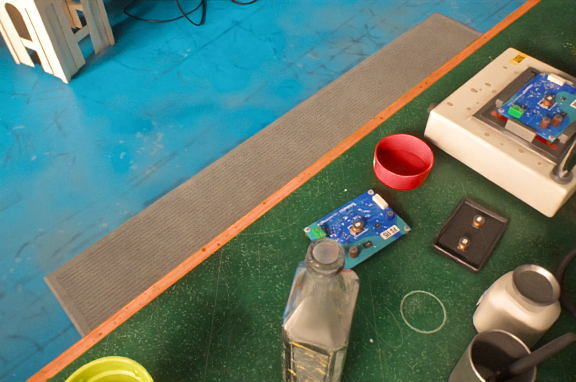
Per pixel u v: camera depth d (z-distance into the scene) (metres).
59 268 1.525
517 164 0.630
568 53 0.856
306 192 0.693
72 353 0.564
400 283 0.598
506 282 0.515
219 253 0.637
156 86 2.057
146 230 1.598
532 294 0.484
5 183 1.760
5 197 1.719
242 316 0.582
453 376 0.502
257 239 0.648
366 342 0.555
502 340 0.479
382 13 2.311
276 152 1.785
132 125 1.916
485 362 0.519
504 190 0.678
